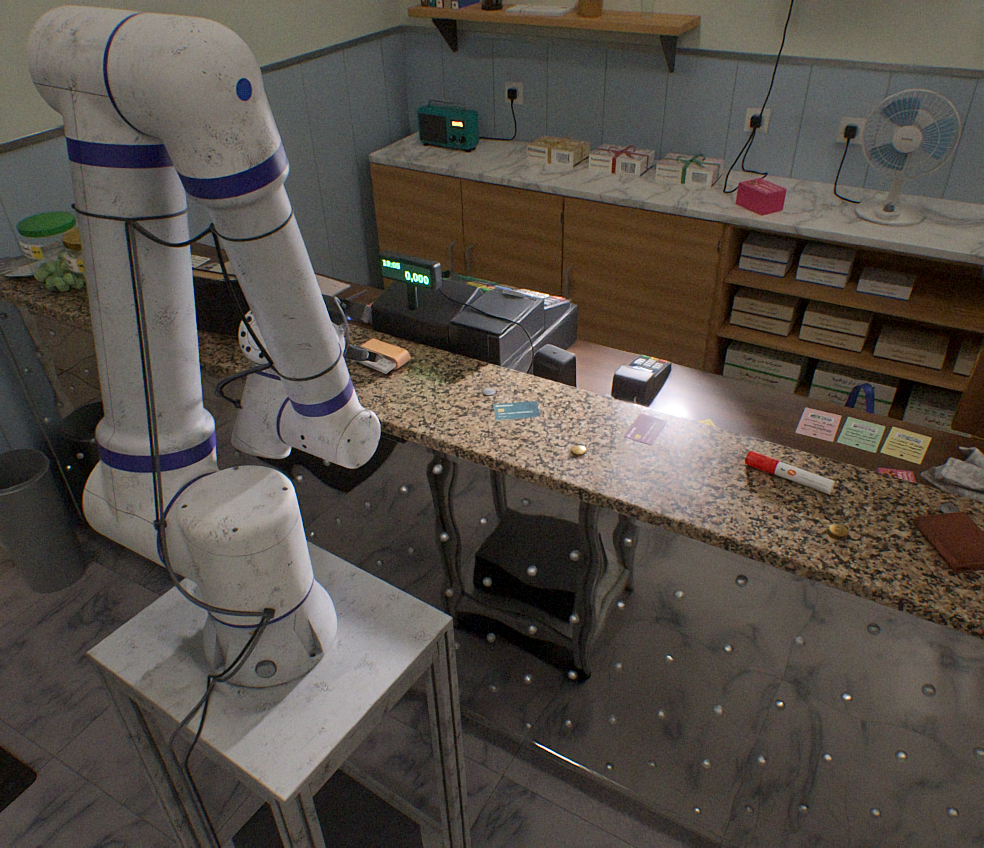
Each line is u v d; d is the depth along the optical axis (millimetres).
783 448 1450
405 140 3533
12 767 2021
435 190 3302
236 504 1107
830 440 1709
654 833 1850
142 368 1035
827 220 2669
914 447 1682
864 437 1714
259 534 1073
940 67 2599
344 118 3350
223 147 915
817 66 2775
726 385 1892
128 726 1349
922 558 1224
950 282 2774
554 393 1616
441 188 3281
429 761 2008
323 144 3285
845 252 2812
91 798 1960
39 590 2498
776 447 1453
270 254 1034
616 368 1967
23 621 2417
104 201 990
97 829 1898
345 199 3491
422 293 1863
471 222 3292
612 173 3109
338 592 1350
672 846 1826
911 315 2654
